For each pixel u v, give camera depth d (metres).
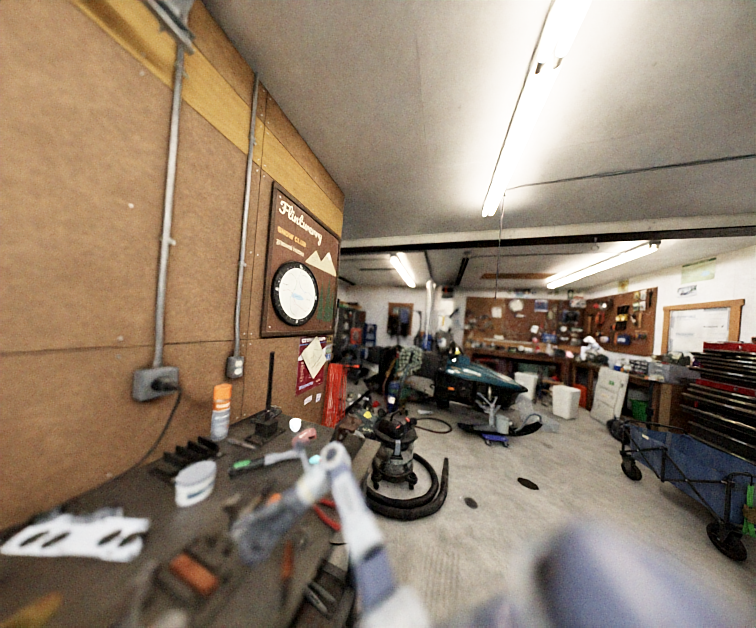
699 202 1.708
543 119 1.149
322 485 0.481
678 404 2.627
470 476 1.912
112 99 0.617
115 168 0.632
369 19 0.821
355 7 0.792
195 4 0.788
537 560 0.175
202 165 0.849
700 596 0.114
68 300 0.570
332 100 1.137
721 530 1.380
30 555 0.445
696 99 0.999
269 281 1.192
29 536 0.478
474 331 5.821
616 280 4.107
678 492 1.919
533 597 0.150
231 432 0.950
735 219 1.804
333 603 0.844
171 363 0.800
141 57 0.666
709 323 2.665
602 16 0.766
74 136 0.560
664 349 3.149
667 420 2.654
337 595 0.874
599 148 1.296
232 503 0.496
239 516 0.531
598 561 0.130
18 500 0.523
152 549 0.474
